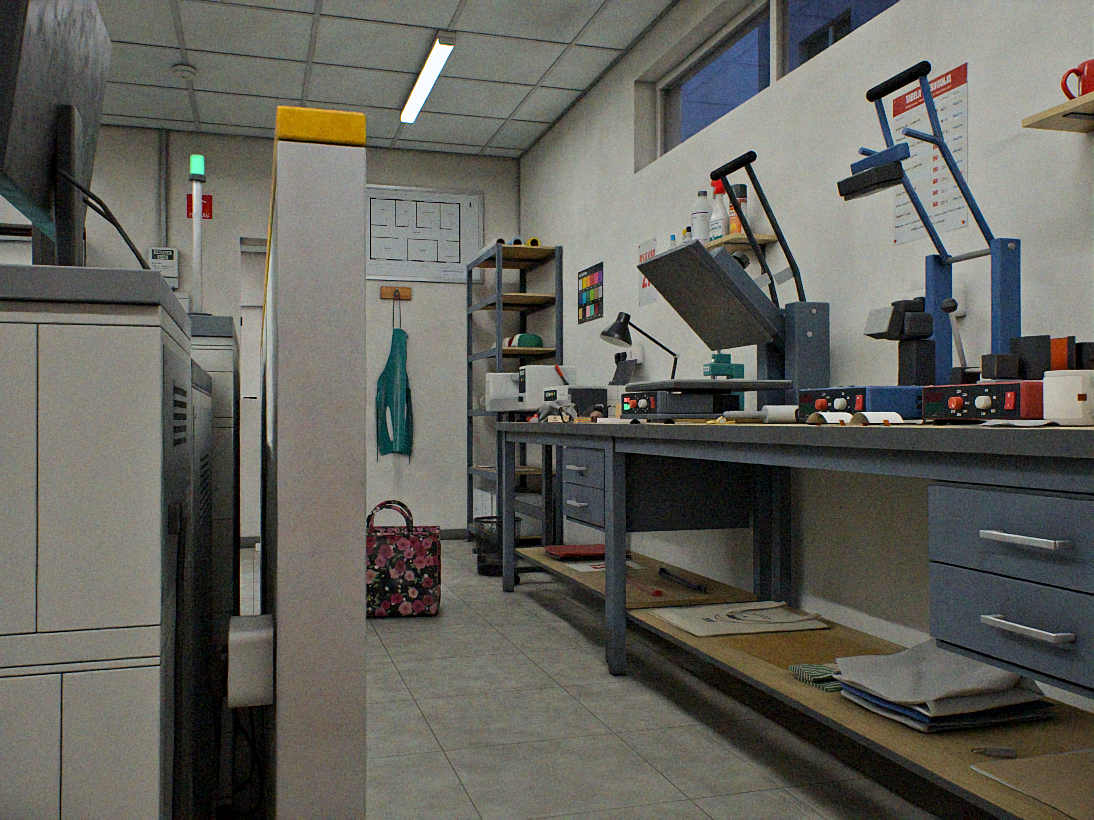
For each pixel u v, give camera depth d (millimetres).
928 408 1994
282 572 870
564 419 3796
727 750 2364
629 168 4709
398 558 3938
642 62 4553
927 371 2215
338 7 4232
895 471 1712
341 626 884
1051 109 2010
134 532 863
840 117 3016
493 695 2835
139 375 866
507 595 4437
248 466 6135
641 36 4540
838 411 2146
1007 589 1450
